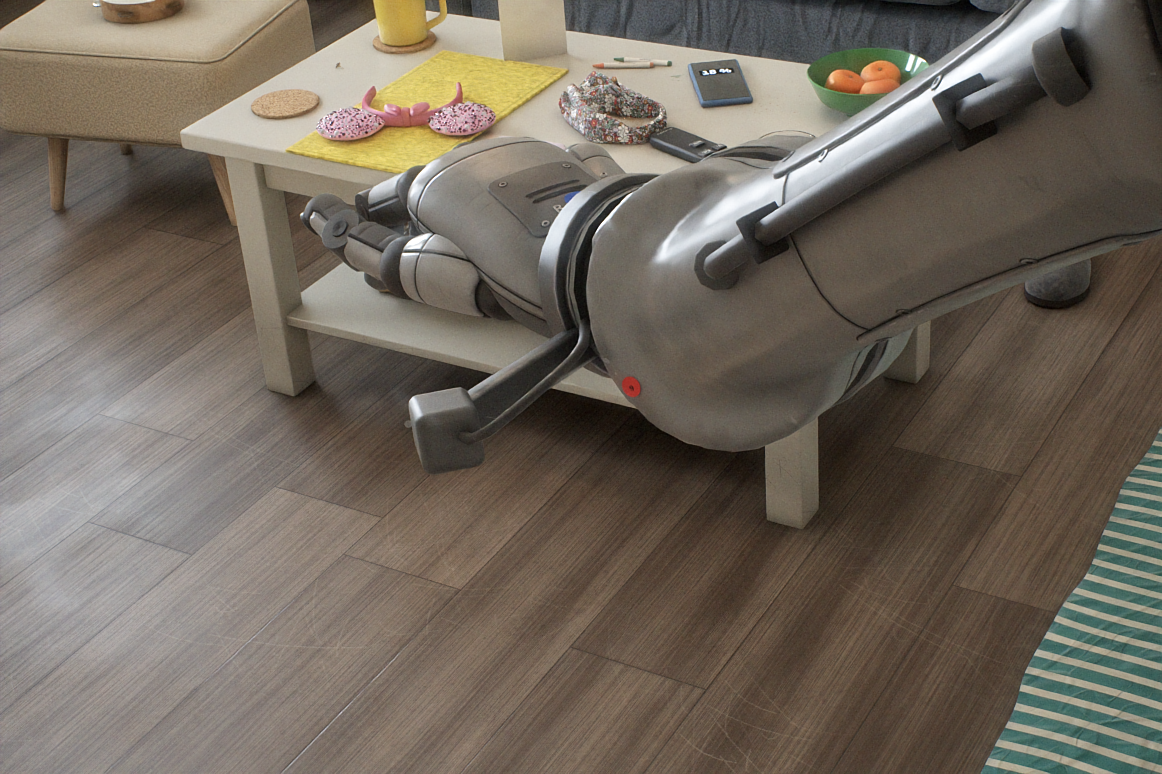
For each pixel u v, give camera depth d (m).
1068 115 0.339
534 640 2.398
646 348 0.523
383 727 2.276
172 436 2.880
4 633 2.487
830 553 2.515
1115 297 3.053
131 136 3.404
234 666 2.395
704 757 2.194
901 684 2.281
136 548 2.632
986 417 2.774
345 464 2.780
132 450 2.853
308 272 3.320
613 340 0.529
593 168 0.663
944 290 0.413
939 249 0.397
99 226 3.536
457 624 2.437
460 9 3.853
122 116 3.386
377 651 2.401
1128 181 0.336
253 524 2.663
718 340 0.491
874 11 3.409
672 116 2.668
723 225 0.475
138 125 3.386
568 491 2.681
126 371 3.060
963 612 2.391
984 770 2.131
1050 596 2.407
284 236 2.849
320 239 3.429
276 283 2.855
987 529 2.538
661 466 2.720
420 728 2.270
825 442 2.745
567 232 0.576
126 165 3.770
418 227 0.656
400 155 2.603
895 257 0.411
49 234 3.519
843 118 2.622
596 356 0.583
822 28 3.468
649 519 2.609
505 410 0.553
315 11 4.476
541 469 2.734
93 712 2.338
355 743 2.255
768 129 2.607
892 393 2.848
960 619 2.379
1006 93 0.338
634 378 0.529
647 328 0.519
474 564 2.546
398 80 2.840
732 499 2.637
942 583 2.444
